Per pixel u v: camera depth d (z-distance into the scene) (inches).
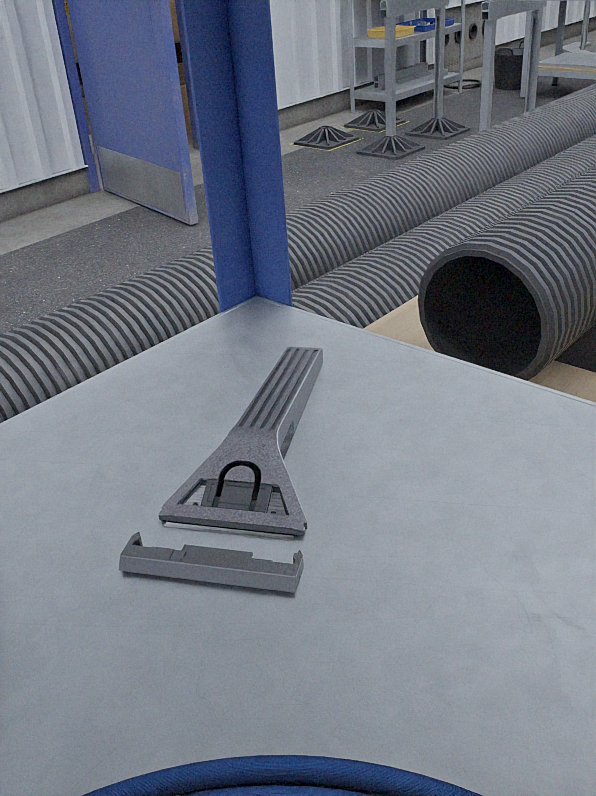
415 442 15.45
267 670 10.99
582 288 21.48
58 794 9.59
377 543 13.05
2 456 15.95
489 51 155.52
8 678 11.15
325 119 214.44
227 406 17.04
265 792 9.11
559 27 225.59
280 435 14.83
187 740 10.12
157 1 126.17
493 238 21.19
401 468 14.76
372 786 9.20
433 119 192.19
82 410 17.29
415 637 11.32
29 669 11.26
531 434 15.42
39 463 15.66
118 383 18.21
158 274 40.69
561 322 20.83
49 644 11.64
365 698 10.49
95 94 155.25
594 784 9.26
